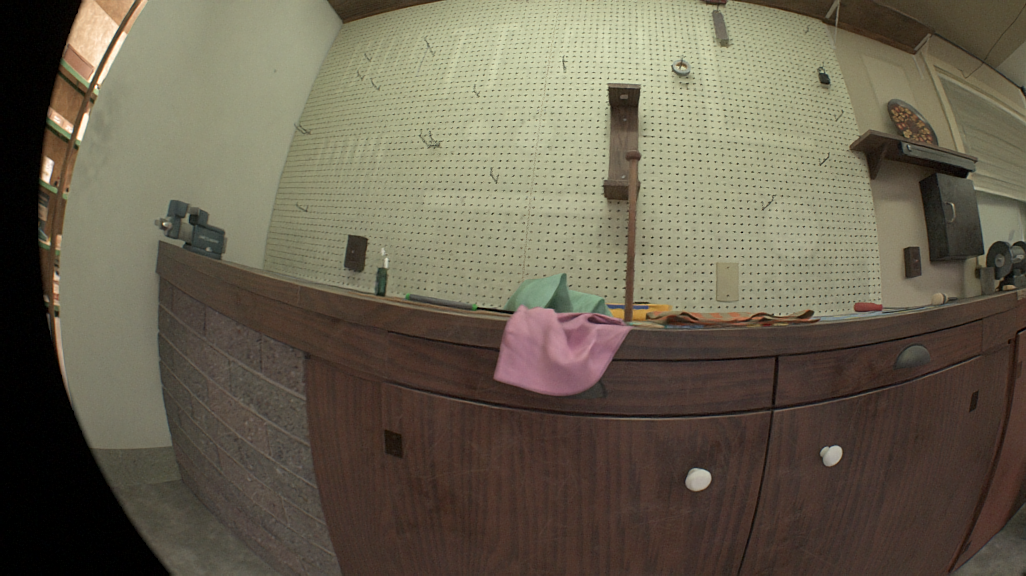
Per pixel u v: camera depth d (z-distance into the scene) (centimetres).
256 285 46.6
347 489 38.8
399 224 109.8
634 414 43.4
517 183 112.1
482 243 107.4
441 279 104.7
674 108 117.8
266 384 43.6
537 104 119.6
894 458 35.9
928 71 127.8
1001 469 27.2
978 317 40.6
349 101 125.2
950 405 37.0
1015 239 108.3
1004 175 113.3
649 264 104.5
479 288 103.8
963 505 28.5
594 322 46.9
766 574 31.9
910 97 123.2
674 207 108.7
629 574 34.0
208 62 63.9
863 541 31.1
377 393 44.2
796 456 38.5
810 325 43.4
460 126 118.5
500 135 116.9
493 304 102.5
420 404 42.3
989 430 33.9
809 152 112.7
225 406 41.0
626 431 41.2
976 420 35.8
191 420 38.3
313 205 113.0
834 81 121.4
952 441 34.4
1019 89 131.7
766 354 42.7
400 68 127.9
